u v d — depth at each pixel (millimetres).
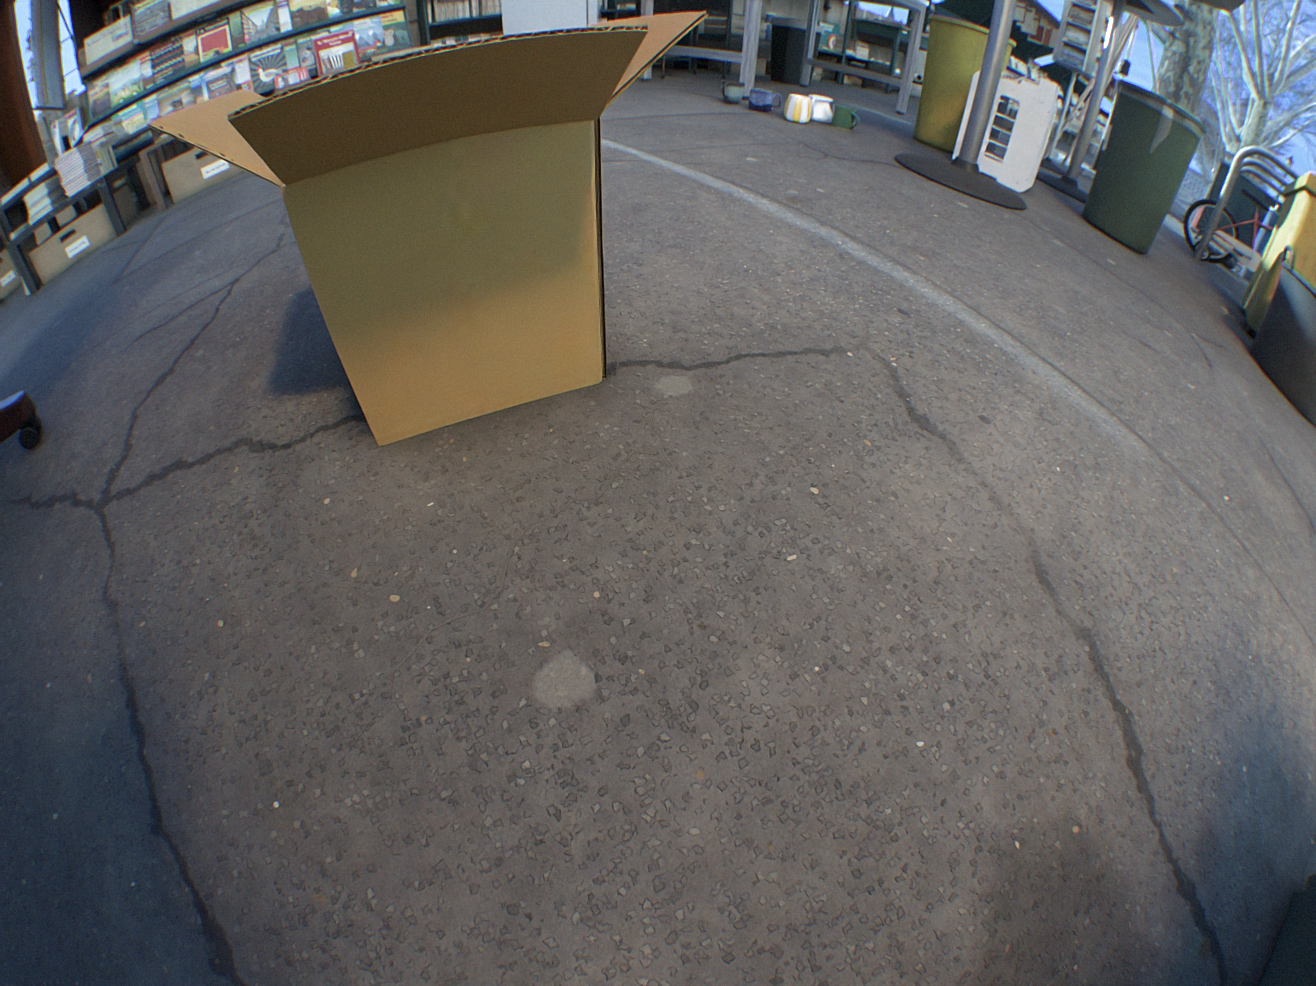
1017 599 317
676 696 279
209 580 309
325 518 350
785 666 290
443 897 203
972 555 341
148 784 207
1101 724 251
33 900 115
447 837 223
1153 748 232
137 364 514
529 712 270
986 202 1048
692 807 240
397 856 213
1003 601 316
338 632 293
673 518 358
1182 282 1044
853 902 204
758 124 1380
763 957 189
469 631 300
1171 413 496
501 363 392
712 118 1403
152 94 1315
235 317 567
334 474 378
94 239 1134
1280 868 128
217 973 146
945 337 537
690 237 673
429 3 1874
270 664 274
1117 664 278
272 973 156
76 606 277
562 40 177
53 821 164
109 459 391
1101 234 1142
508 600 314
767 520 358
